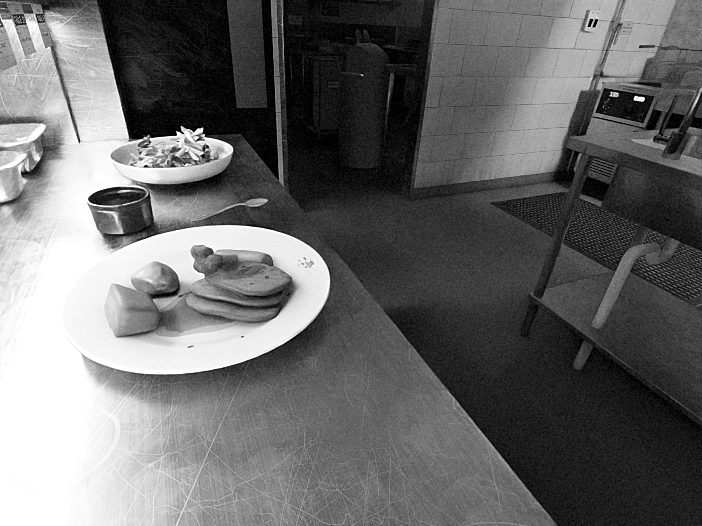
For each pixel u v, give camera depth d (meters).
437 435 0.325
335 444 0.313
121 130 1.014
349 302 0.473
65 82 0.922
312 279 0.473
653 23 3.359
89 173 0.800
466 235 2.720
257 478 0.287
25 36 0.620
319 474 0.292
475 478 0.295
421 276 2.245
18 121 0.897
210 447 0.306
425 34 2.663
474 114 3.069
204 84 1.221
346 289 0.496
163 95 1.192
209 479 0.285
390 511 0.272
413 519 0.268
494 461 0.307
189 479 0.284
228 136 1.099
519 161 3.507
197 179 0.748
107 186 0.746
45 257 0.525
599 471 1.289
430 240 2.630
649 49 3.487
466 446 0.317
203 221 0.640
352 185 3.450
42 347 0.387
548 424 1.435
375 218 2.886
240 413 0.333
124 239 0.577
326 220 2.816
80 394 0.342
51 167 0.819
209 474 0.288
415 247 2.536
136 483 0.280
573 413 1.482
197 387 0.354
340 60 4.202
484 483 0.292
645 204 1.372
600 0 3.029
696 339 1.534
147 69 1.144
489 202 3.264
